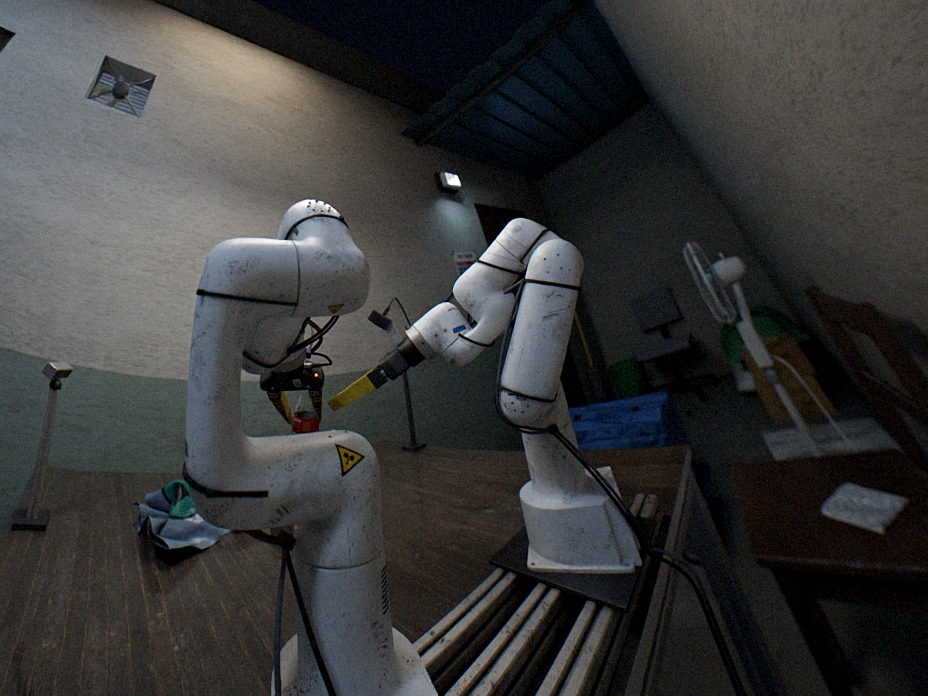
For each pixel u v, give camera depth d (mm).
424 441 920
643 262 1968
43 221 893
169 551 227
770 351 621
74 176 1064
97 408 598
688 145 1706
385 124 2432
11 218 828
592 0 1567
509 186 2908
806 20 173
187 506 314
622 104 2510
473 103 2145
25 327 645
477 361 1350
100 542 214
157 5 1941
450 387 1174
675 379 1138
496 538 214
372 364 1130
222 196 1376
